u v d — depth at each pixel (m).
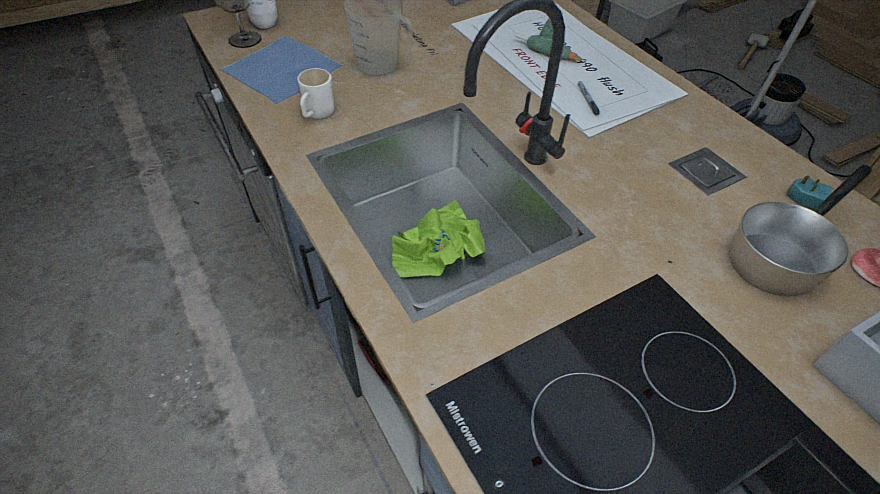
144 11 3.472
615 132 1.393
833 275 1.117
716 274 1.113
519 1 0.984
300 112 1.425
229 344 2.006
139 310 2.093
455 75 1.542
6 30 3.290
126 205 2.433
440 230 1.321
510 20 1.718
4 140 2.685
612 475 0.856
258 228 2.362
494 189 1.427
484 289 1.079
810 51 3.291
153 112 2.846
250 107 1.433
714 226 1.195
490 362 0.974
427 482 1.285
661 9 3.233
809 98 2.924
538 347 0.995
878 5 3.600
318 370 1.946
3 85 2.957
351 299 1.060
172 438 1.790
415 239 1.365
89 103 2.880
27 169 2.563
